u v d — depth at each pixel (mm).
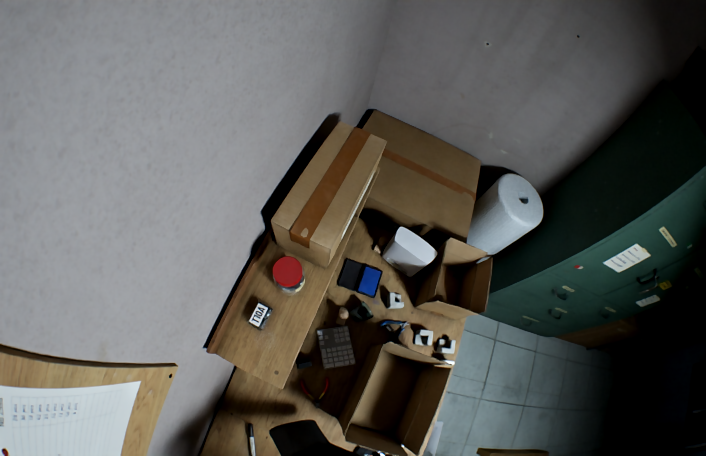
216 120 297
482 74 980
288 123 525
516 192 1190
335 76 660
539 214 1161
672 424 741
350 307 988
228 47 246
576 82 791
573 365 1845
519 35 767
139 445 237
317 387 825
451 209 1136
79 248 144
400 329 979
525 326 1833
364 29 678
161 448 334
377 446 610
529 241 1348
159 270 285
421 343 954
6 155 51
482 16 772
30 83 53
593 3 497
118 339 215
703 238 455
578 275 1037
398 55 1059
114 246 193
